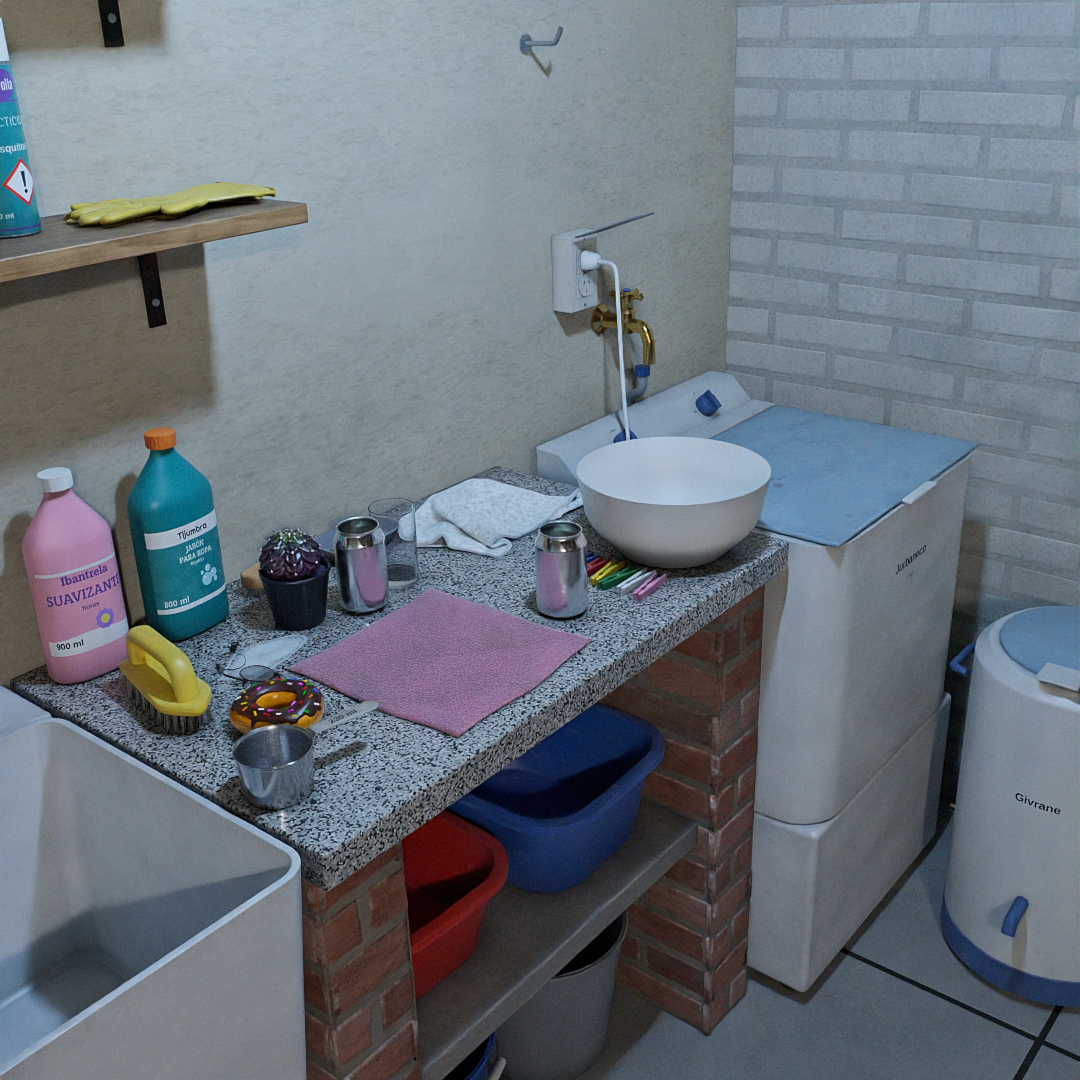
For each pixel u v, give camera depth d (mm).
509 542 1798
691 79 2309
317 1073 1346
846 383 2486
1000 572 2411
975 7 2103
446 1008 1579
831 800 1993
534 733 1395
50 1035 973
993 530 2391
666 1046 2054
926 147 2231
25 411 1433
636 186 2253
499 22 1885
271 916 1132
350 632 1576
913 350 2373
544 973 1656
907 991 2149
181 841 1298
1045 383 2237
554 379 2197
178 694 1357
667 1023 2099
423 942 1509
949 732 2601
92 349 1481
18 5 1320
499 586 1685
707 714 1837
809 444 2167
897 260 2336
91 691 1460
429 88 1805
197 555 1549
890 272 2351
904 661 2101
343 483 1855
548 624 1579
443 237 1898
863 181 2326
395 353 1876
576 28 2025
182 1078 1101
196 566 1551
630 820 1856
